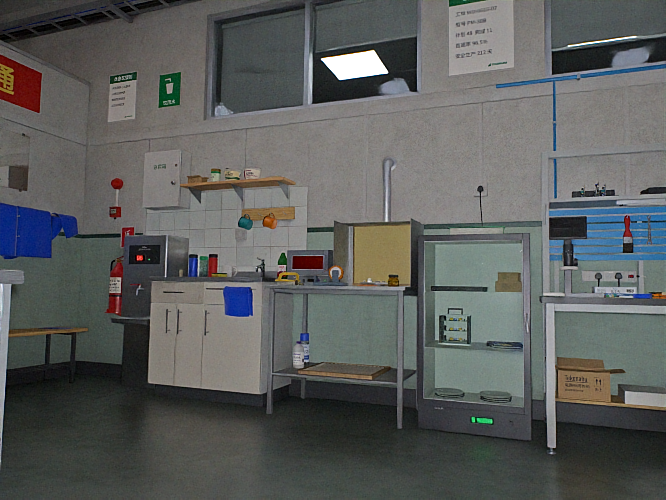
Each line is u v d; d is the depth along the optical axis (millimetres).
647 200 2839
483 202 3436
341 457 2418
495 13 3492
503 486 2090
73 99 4606
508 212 3374
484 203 3433
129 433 2754
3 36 5068
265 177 4044
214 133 4245
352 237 3604
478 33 3523
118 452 2434
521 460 2421
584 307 2520
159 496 1928
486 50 3496
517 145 3384
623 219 3083
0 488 1977
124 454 2406
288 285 3222
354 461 2365
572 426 3066
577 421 3134
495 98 3440
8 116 4014
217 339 3517
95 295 4577
